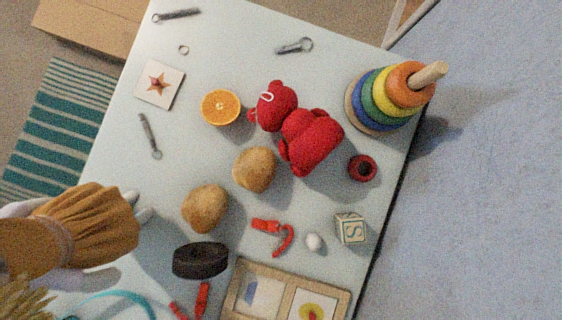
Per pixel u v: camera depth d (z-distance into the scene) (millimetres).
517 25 307
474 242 259
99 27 951
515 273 211
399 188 444
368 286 430
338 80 431
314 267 418
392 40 767
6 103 1044
